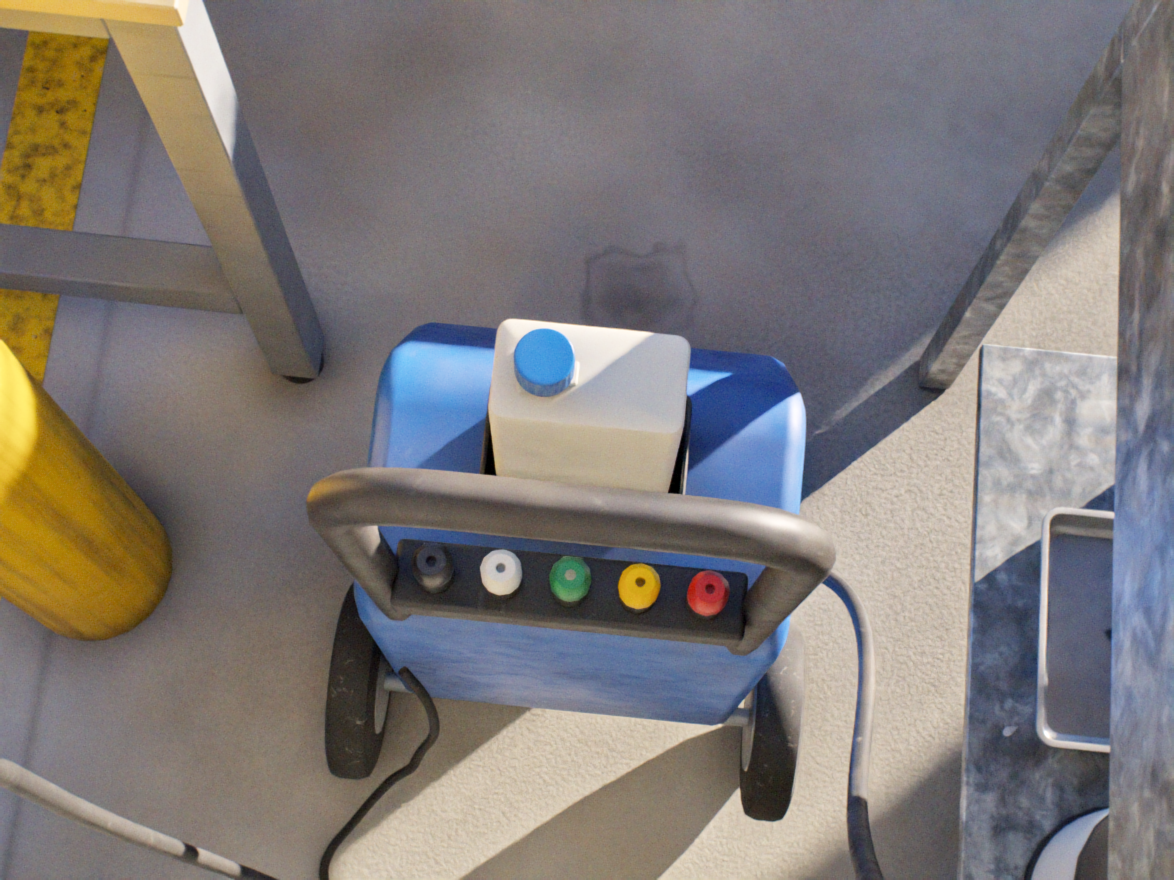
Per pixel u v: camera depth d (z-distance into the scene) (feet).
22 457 3.953
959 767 5.296
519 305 5.676
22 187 5.756
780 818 4.943
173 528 5.456
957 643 5.399
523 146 5.829
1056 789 4.844
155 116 3.852
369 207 5.760
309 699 5.319
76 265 4.912
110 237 4.937
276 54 5.905
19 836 5.195
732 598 3.339
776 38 5.953
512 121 5.853
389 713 5.312
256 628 5.375
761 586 3.022
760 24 5.966
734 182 5.806
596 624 3.325
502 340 3.193
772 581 2.882
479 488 2.554
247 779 5.251
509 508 2.546
